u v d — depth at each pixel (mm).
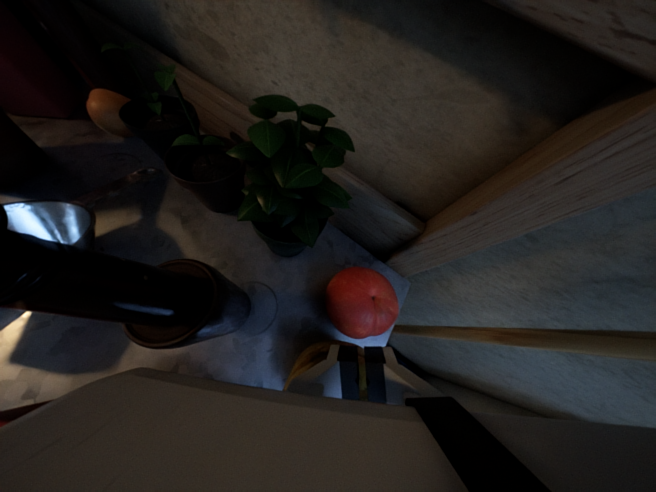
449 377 605
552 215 112
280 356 187
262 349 187
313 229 158
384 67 146
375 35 135
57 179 223
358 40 143
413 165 190
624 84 89
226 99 250
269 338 193
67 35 219
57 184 220
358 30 139
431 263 213
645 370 183
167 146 224
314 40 161
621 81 89
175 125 230
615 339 132
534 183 107
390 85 152
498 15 97
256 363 180
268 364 181
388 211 215
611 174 86
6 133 185
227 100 250
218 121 295
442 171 176
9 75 217
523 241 173
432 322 403
